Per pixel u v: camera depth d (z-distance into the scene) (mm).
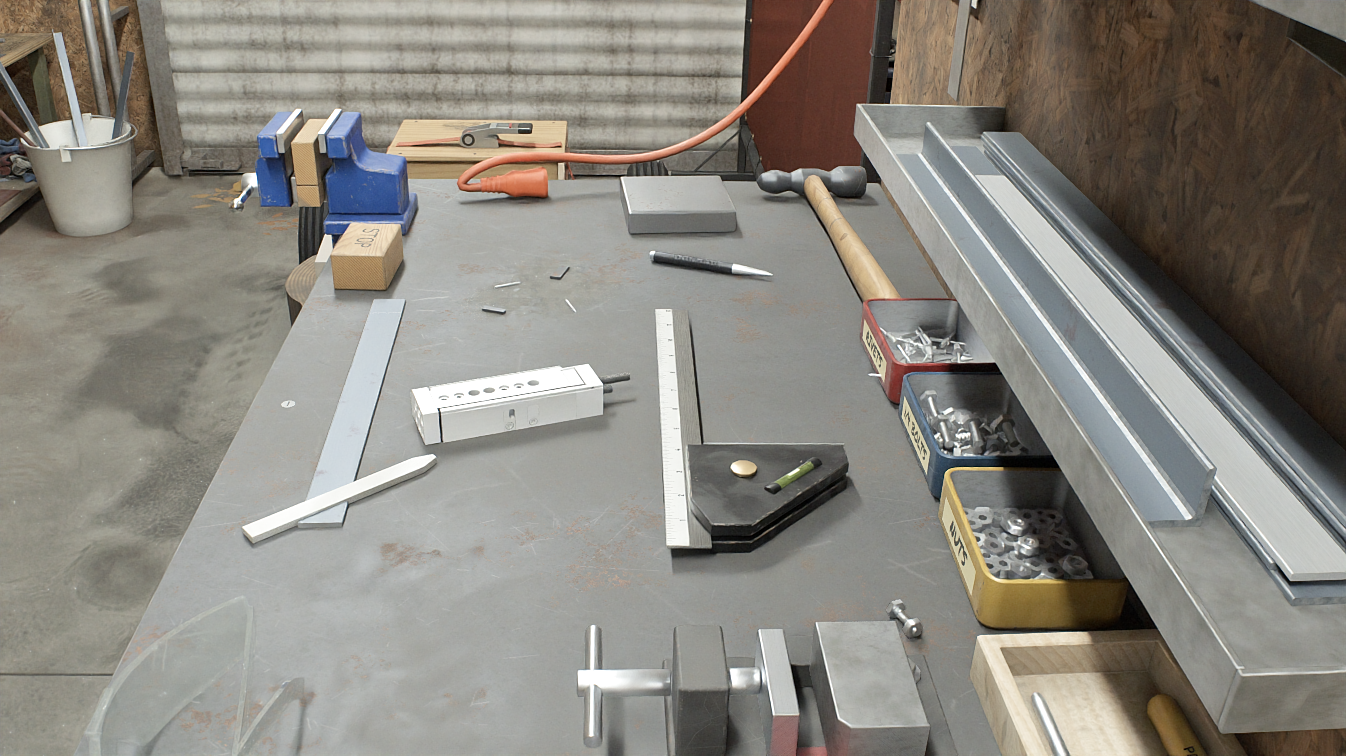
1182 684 546
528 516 692
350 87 3682
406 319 917
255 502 695
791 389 836
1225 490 428
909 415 767
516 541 670
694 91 3748
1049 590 599
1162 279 581
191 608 609
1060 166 739
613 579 643
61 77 3656
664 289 981
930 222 646
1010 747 525
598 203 1156
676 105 3778
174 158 3672
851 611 625
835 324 932
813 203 1129
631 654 590
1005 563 649
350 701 555
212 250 3216
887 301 895
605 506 703
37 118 3712
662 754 532
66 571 1978
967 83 929
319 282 974
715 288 986
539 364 858
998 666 552
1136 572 393
